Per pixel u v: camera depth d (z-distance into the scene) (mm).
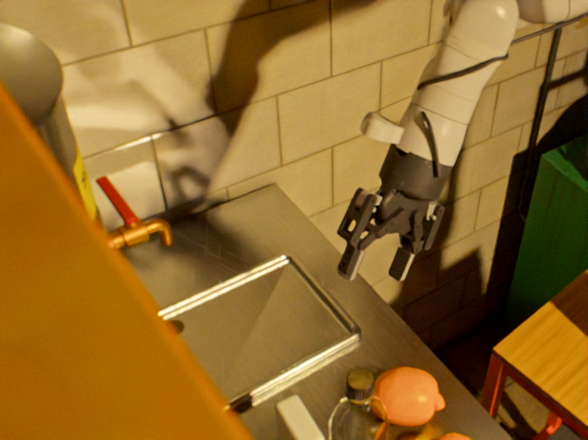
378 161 1496
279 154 1309
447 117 849
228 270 1176
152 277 1147
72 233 164
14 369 140
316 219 1477
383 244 1680
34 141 183
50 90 631
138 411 137
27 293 152
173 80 1084
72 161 680
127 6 975
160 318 153
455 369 2158
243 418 1005
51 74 646
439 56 838
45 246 161
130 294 155
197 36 1068
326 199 1461
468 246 1937
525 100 1710
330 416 1025
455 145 867
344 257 865
